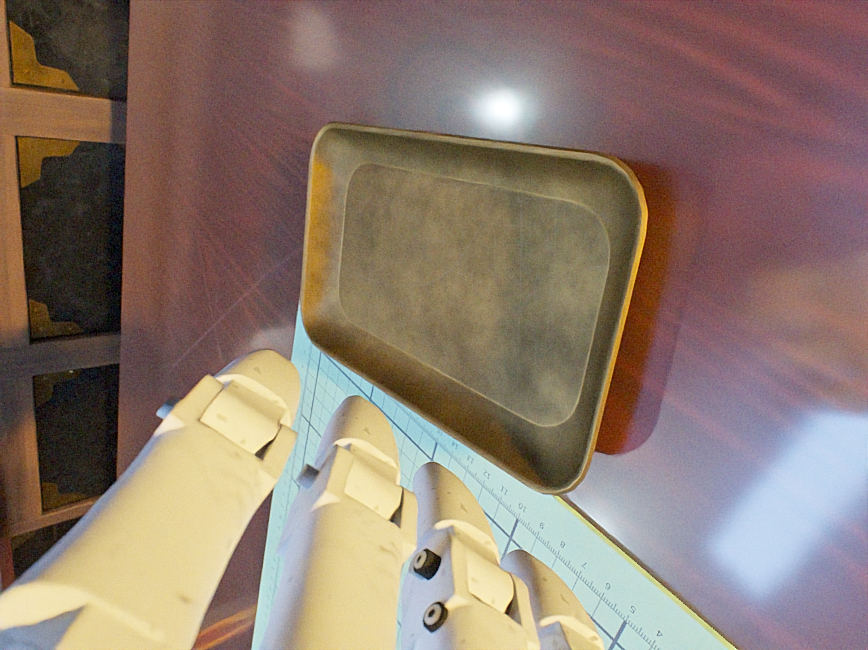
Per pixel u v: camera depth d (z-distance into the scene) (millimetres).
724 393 158
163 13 446
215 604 526
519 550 108
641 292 173
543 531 211
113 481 1127
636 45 165
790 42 137
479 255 216
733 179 150
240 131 368
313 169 276
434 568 78
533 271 198
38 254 829
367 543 66
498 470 225
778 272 144
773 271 145
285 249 341
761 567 156
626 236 167
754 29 142
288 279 343
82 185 817
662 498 176
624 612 188
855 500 138
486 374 219
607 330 175
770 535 153
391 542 70
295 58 307
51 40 711
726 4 146
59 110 742
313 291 294
